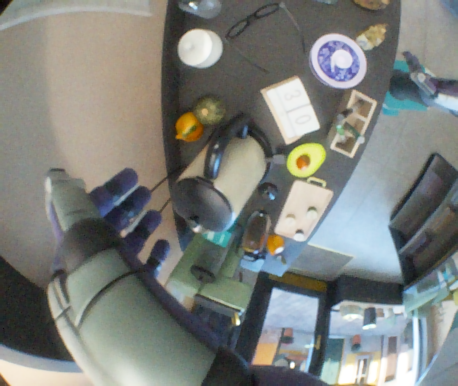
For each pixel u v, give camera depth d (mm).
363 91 242
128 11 128
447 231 565
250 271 2099
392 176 1034
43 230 147
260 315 1757
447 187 635
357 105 228
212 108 327
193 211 277
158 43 246
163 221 553
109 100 217
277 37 239
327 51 185
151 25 199
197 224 267
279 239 551
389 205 1181
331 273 2030
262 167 368
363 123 243
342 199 1351
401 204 1111
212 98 322
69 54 99
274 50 259
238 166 293
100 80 178
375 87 224
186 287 491
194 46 235
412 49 397
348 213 1407
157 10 182
